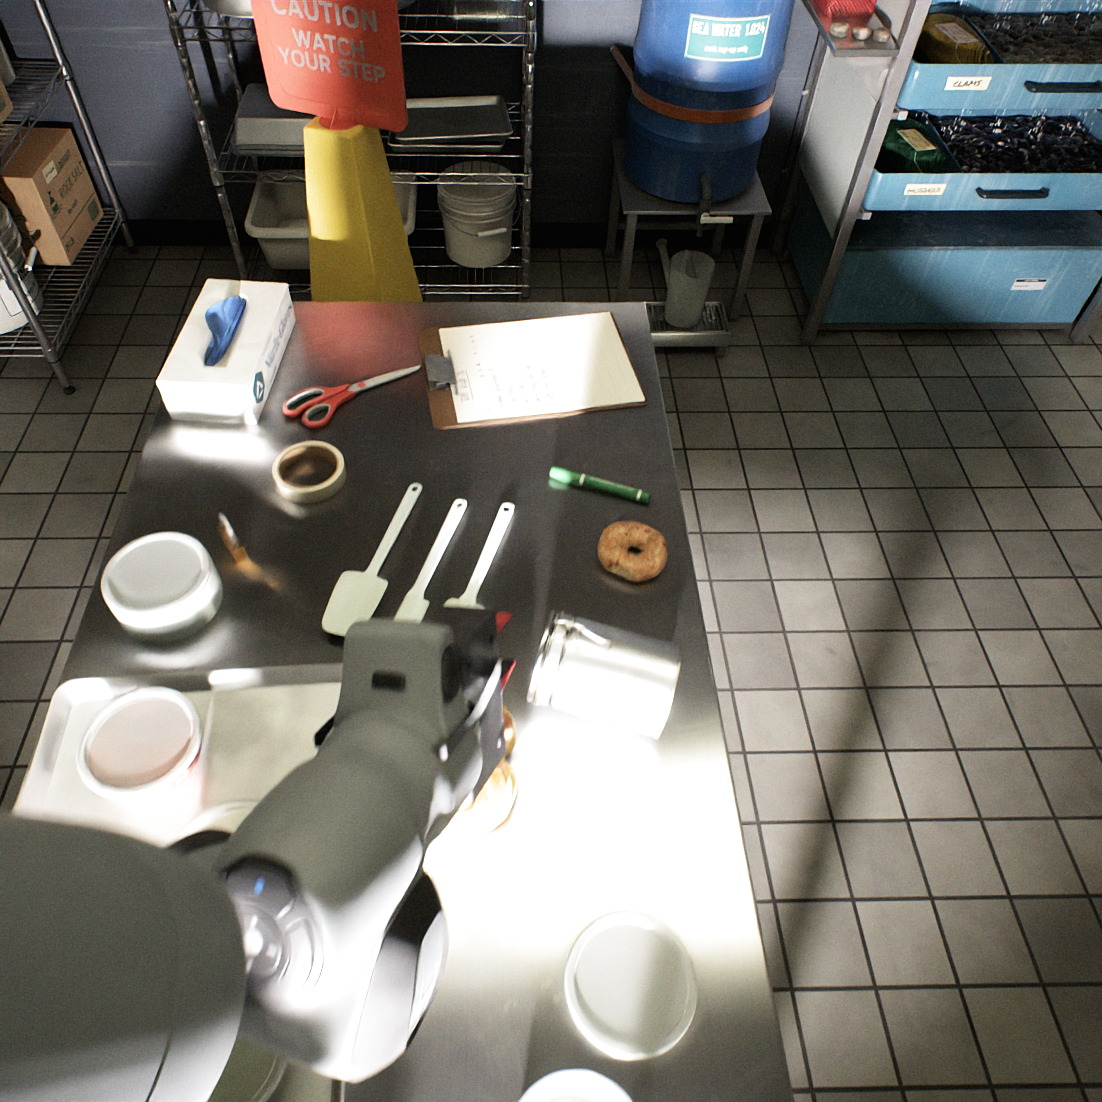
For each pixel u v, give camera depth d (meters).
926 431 2.544
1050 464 2.471
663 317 2.699
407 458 1.200
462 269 3.001
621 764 0.923
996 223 2.645
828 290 2.626
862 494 2.380
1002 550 2.267
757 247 3.120
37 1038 0.202
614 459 1.209
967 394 2.652
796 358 2.741
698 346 2.685
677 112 2.343
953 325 2.808
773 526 2.299
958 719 1.954
